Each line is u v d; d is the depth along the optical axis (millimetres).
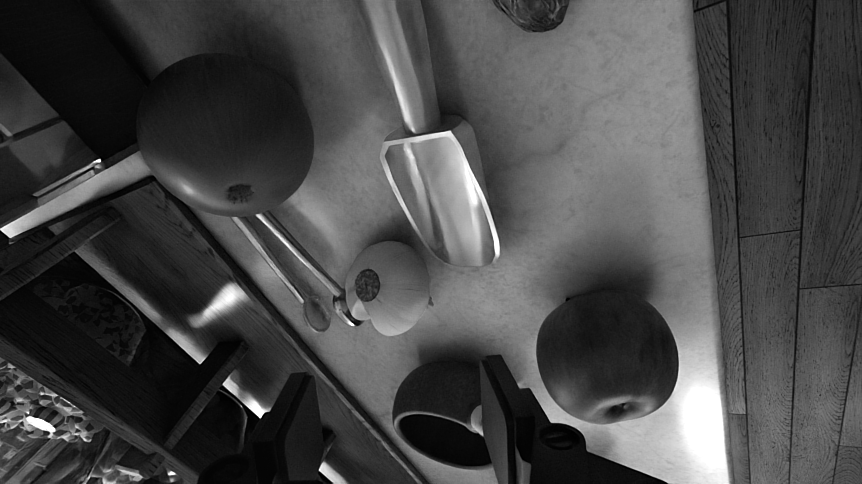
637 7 153
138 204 316
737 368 1443
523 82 183
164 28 222
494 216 235
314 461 129
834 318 1206
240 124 173
